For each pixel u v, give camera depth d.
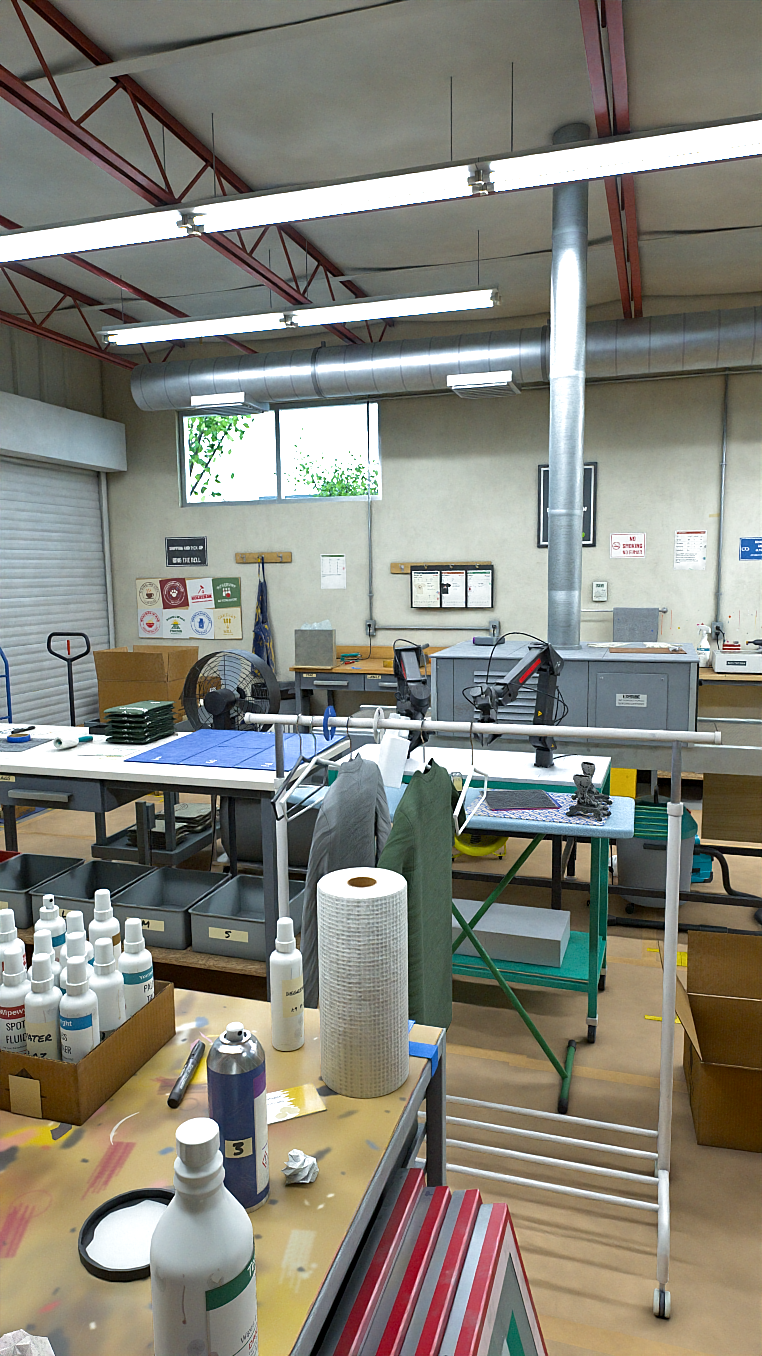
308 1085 1.201
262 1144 0.971
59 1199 0.991
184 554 7.432
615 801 2.724
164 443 7.357
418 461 6.728
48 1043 1.154
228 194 4.365
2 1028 1.173
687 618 6.288
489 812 2.607
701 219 4.664
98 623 7.436
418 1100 1.202
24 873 3.930
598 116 2.959
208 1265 0.699
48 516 6.819
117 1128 1.117
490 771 3.033
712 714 6.321
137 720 3.608
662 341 5.089
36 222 4.578
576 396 3.845
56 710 6.918
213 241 4.034
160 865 4.826
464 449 6.611
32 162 3.881
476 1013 3.176
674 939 1.996
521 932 3.103
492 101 3.458
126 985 1.264
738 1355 1.788
